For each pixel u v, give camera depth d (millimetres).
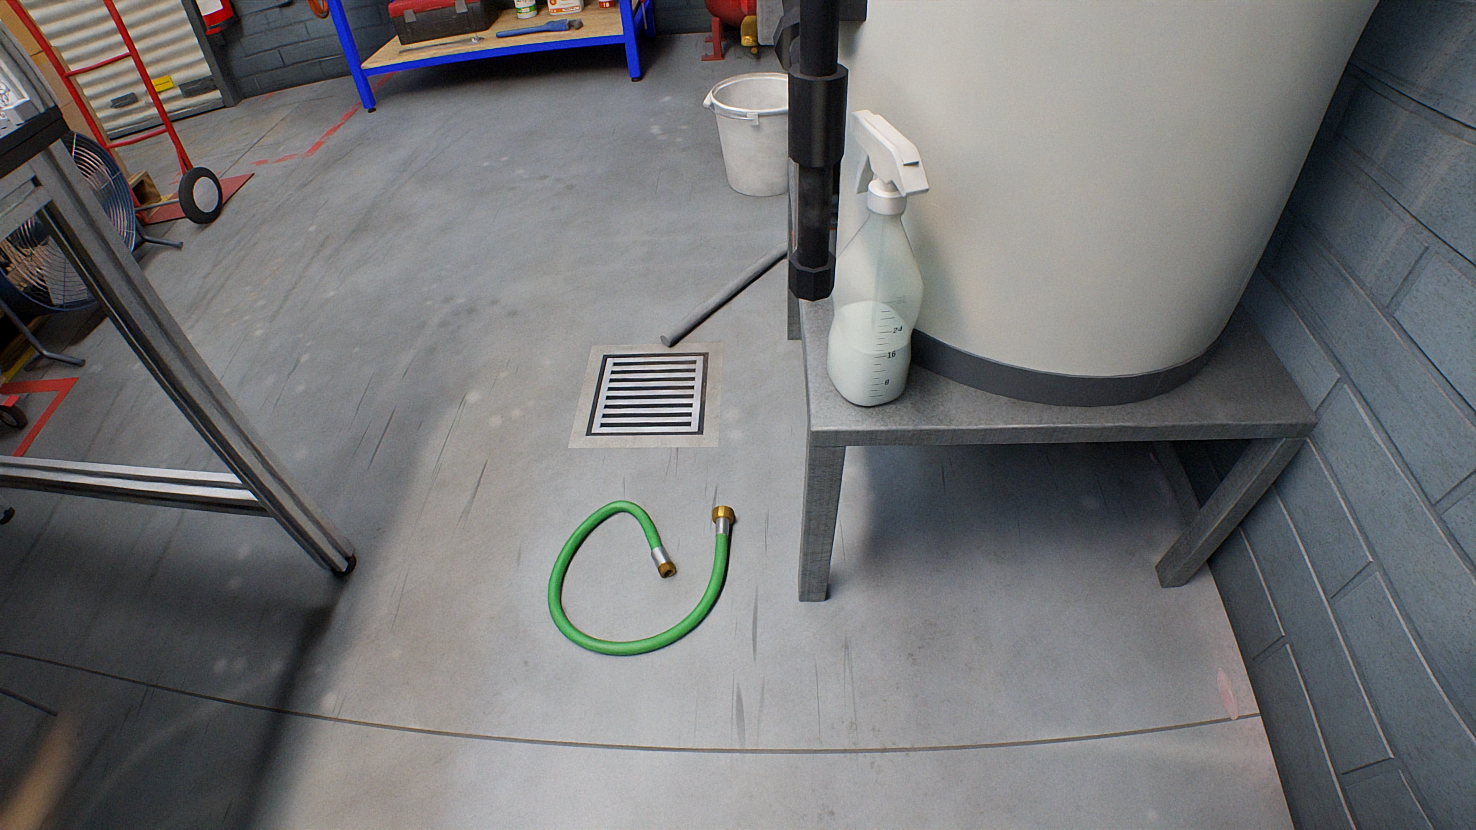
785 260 1566
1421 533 539
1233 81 416
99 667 945
